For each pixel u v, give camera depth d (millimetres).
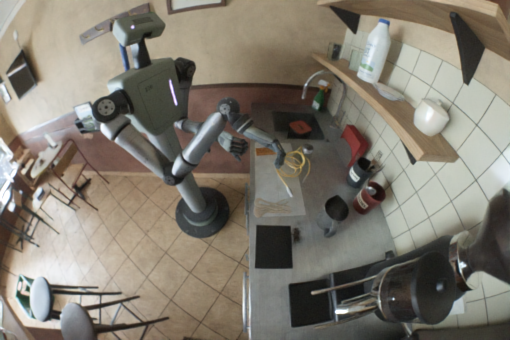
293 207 589
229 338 785
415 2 140
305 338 294
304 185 657
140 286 961
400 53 385
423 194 365
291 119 1086
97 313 662
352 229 525
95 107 350
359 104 725
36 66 449
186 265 1153
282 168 714
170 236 1309
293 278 422
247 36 764
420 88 343
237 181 1758
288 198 615
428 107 239
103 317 661
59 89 727
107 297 803
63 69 618
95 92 874
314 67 907
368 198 497
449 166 269
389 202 531
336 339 279
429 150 233
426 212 344
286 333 308
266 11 649
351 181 640
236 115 449
